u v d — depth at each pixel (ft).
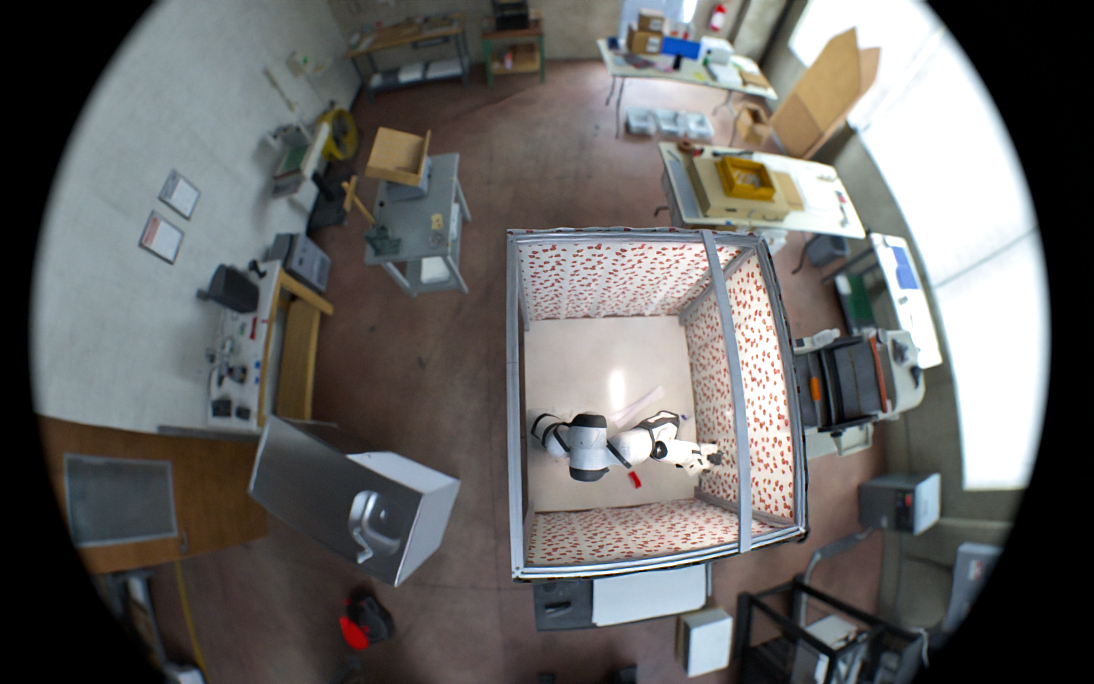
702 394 5.316
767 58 10.837
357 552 4.636
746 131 10.728
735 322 4.189
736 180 6.419
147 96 2.988
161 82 3.199
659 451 3.687
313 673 6.060
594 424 3.202
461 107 11.747
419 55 11.797
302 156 7.768
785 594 6.643
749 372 3.853
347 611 6.423
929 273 5.935
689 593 4.684
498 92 11.964
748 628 6.264
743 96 12.077
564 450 3.321
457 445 8.260
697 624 6.017
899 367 3.501
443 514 7.132
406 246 6.899
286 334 8.449
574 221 9.981
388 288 9.523
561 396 5.634
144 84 2.785
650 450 3.450
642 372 5.710
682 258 4.033
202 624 6.083
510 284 3.241
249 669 5.755
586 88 11.943
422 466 7.703
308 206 9.992
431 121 11.568
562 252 3.872
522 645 6.688
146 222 3.863
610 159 10.704
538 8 10.157
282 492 5.331
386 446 8.261
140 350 3.897
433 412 8.503
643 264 4.209
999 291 3.526
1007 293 3.274
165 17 2.442
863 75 6.149
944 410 5.385
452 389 8.663
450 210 7.122
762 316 3.508
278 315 8.659
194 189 5.038
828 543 6.958
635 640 6.625
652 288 4.881
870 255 8.299
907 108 5.142
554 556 3.098
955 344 5.128
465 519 7.728
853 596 6.248
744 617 6.482
